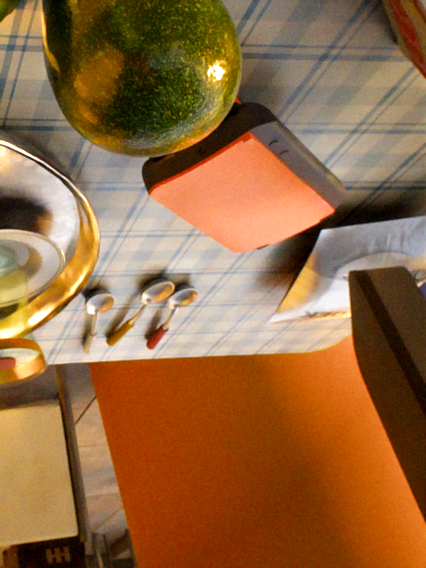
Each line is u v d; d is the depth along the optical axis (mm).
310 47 371
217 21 228
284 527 1738
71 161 421
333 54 379
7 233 442
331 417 1863
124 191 456
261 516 1769
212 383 1971
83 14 235
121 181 446
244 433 1874
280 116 416
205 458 1896
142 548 2040
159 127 228
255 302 633
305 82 394
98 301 584
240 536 1774
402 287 98
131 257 533
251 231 415
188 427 1957
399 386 90
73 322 615
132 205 472
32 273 498
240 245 430
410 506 1752
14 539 997
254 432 1866
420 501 93
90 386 2949
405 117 435
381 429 1871
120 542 6024
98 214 475
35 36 335
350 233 503
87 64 230
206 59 221
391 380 93
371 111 425
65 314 600
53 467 1042
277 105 407
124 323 618
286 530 1734
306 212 405
